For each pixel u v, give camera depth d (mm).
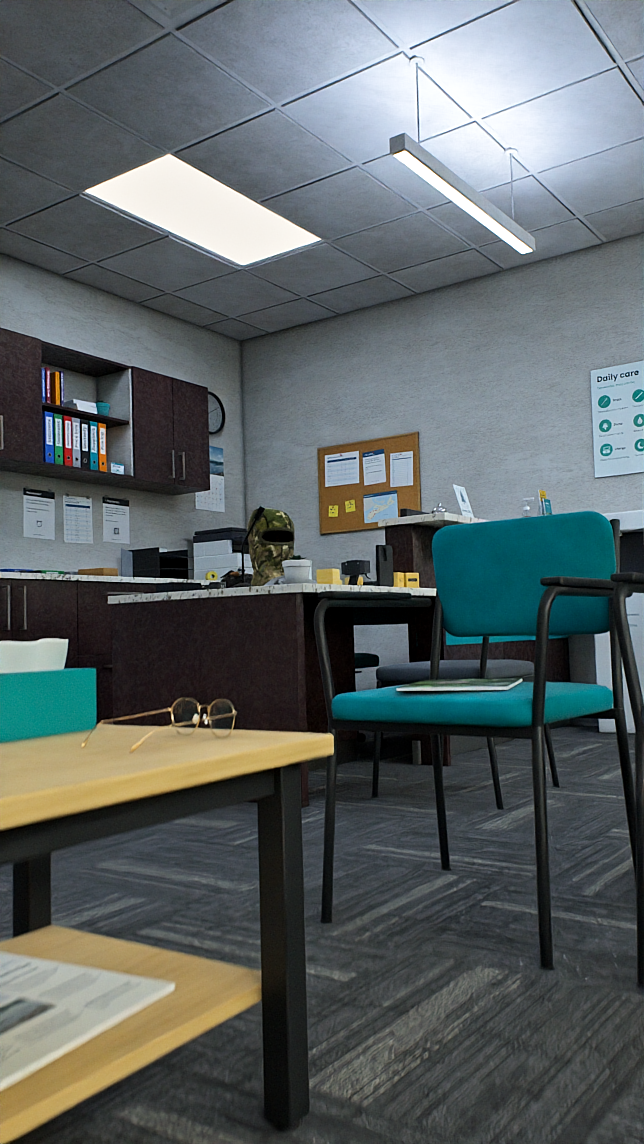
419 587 4090
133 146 4205
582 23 3462
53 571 5085
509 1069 1246
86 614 4959
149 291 5946
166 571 5933
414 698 1782
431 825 2774
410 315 6161
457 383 5947
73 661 4872
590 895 2022
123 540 5940
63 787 818
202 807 1020
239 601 3287
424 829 2721
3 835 812
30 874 1371
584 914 1892
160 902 2062
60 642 1329
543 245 5420
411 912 1933
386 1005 1463
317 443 6565
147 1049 975
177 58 3587
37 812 793
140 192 4661
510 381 5739
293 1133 1105
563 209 4966
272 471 6791
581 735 4914
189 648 3418
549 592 1655
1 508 5225
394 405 6211
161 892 2141
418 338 6121
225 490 6765
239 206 4837
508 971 1592
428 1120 1125
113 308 5989
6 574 4550
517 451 5698
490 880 2159
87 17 3347
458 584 2220
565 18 3430
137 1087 1228
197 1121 1139
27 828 833
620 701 1961
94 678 1326
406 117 4032
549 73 3757
